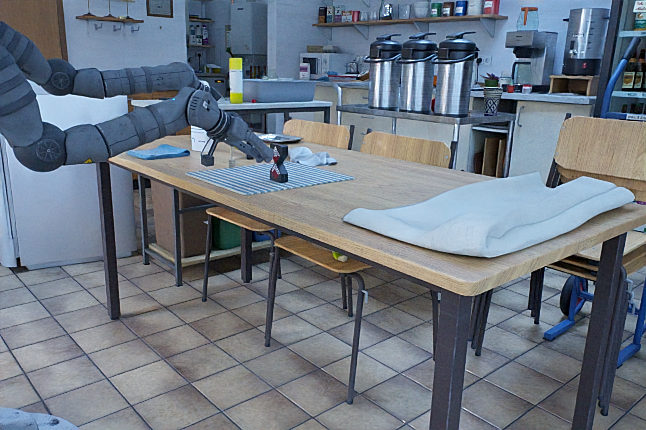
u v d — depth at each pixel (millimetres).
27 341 2122
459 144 4270
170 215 2726
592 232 1133
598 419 1752
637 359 2126
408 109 2583
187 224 2686
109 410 1721
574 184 1324
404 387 1889
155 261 2997
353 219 1126
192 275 2817
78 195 2824
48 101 2655
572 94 3660
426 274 907
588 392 1476
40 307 2411
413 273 928
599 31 3662
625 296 1669
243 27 6625
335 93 5228
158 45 4808
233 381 1893
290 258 3105
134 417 1690
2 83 979
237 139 1326
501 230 969
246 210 1292
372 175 1657
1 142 2616
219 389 1845
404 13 5197
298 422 1688
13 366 1950
